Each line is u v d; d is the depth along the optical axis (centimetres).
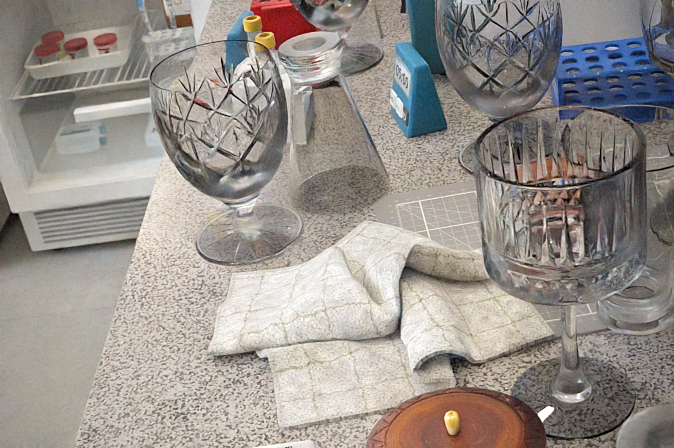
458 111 111.7
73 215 270.8
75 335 247.7
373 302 80.3
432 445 64.0
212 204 103.4
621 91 104.6
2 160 259.3
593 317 79.7
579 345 77.8
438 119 107.8
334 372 78.9
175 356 84.1
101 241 274.8
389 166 104.2
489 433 64.2
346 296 80.3
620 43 105.8
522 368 76.6
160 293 91.9
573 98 104.9
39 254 281.1
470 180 99.7
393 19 135.8
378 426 67.1
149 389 81.2
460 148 105.0
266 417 76.5
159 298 91.3
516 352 78.2
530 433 63.8
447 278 84.1
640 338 77.3
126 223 271.9
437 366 76.1
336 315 80.2
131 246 277.2
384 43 129.8
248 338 81.4
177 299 90.7
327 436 73.9
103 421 78.9
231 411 77.6
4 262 280.4
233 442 74.8
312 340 80.8
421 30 114.2
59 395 229.9
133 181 261.9
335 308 80.2
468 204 95.6
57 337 248.1
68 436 218.2
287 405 76.7
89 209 269.9
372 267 83.3
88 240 274.7
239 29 120.4
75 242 275.0
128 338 87.1
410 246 81.5
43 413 225.6
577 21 112.8
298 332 80.7
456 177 100.5
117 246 278.3
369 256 90.8
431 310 79.4
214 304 89.3
